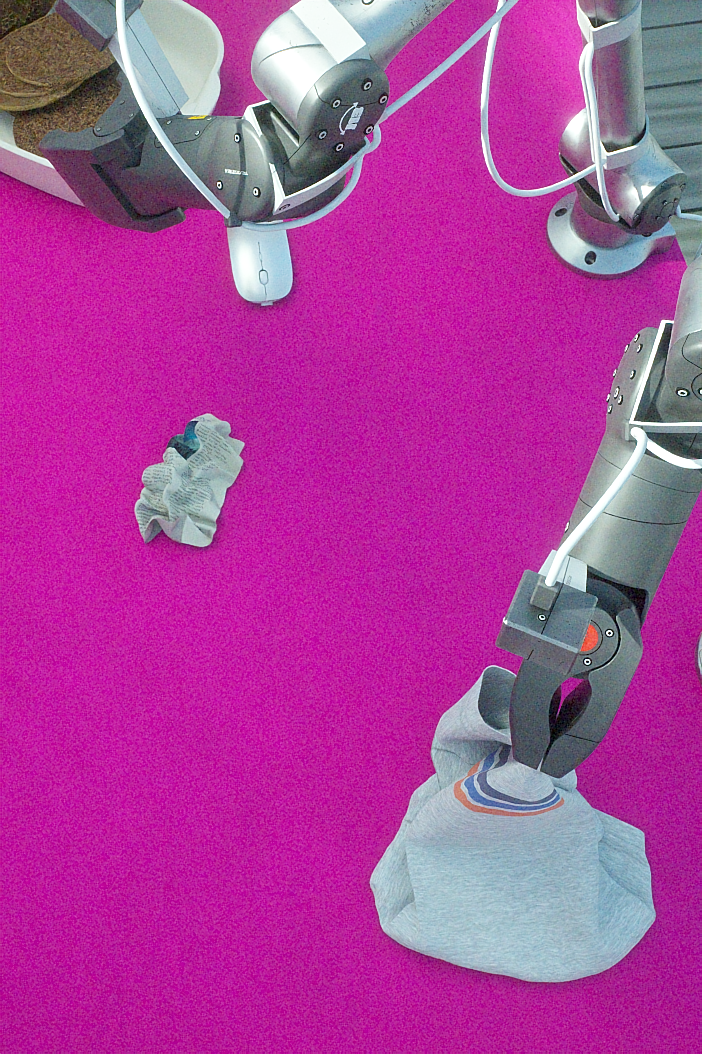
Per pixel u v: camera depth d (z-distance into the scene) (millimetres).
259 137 797
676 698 1035
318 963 940
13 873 963
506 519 1102
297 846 977
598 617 737
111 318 1183
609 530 732
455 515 1103
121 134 891
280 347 1173
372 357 1171
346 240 1228
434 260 1220
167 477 1083
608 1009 931
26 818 982
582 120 1129
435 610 1064
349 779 1001
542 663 658
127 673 1034
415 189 1257
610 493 628
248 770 1002
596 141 977
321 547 1087
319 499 1106
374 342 1178
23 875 963
